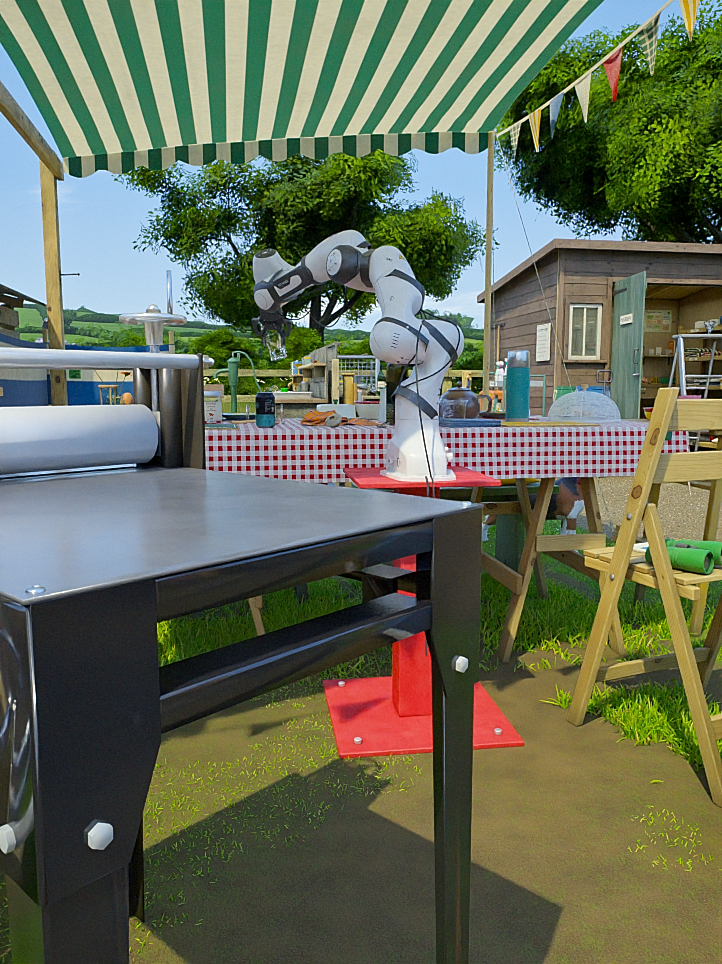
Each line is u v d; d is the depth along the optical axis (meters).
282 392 6.035
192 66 3.038
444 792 0.701
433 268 20.139
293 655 0.534
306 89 3.357
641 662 1.932
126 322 1.013
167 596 0.451
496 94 3.661
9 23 2.663
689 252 8.032
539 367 8.540
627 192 17.408
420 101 3.641
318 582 3.321
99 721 0.424
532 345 8.725
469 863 0.744
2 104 3.147
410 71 3.251
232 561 0.488
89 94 3.312
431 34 2.886
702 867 1.354
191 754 1.768
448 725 0.695
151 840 1.433
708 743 1.564
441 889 0.774
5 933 1.189
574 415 2.649
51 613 0.398
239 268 23.010
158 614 0.447
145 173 22.754
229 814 1.520
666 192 17.485
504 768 1.705
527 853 1.394
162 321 0.983
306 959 1.136
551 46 3.155
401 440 1.844
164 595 0.449
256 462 2.071
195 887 1.299
